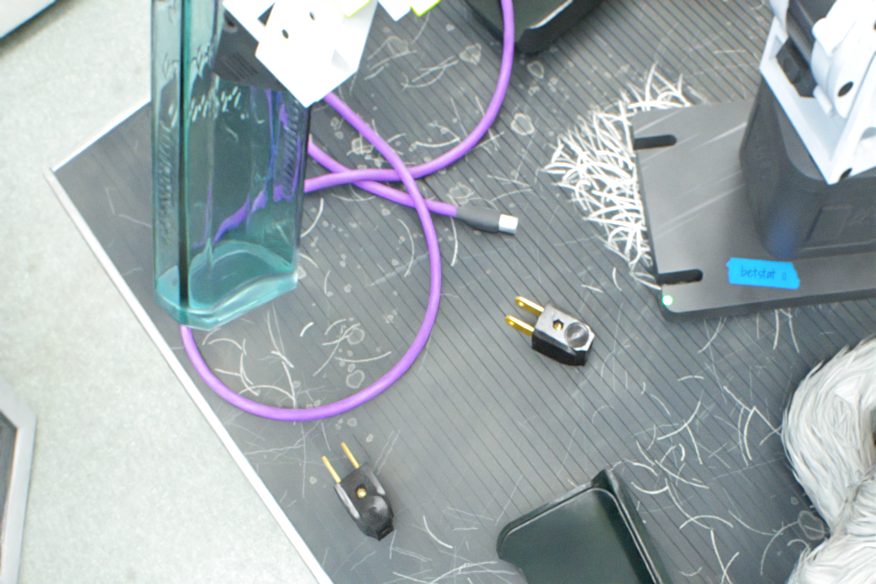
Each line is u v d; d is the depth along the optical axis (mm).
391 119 574
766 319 533
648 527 499
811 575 409
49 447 1375
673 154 551
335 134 572
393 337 532
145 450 1371
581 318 535
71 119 1544
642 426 515
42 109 1552
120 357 1414
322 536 500
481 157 566
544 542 480
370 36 594
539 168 564
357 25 288
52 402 1395
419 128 573
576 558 478
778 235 516
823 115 466
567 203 557
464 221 553
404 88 581
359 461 511
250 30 278
